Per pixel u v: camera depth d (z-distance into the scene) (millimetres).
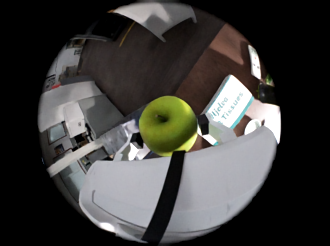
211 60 241
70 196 1078
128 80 1354
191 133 81
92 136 1162
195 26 587
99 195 51
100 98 1563
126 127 469
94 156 2570
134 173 58
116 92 1585
